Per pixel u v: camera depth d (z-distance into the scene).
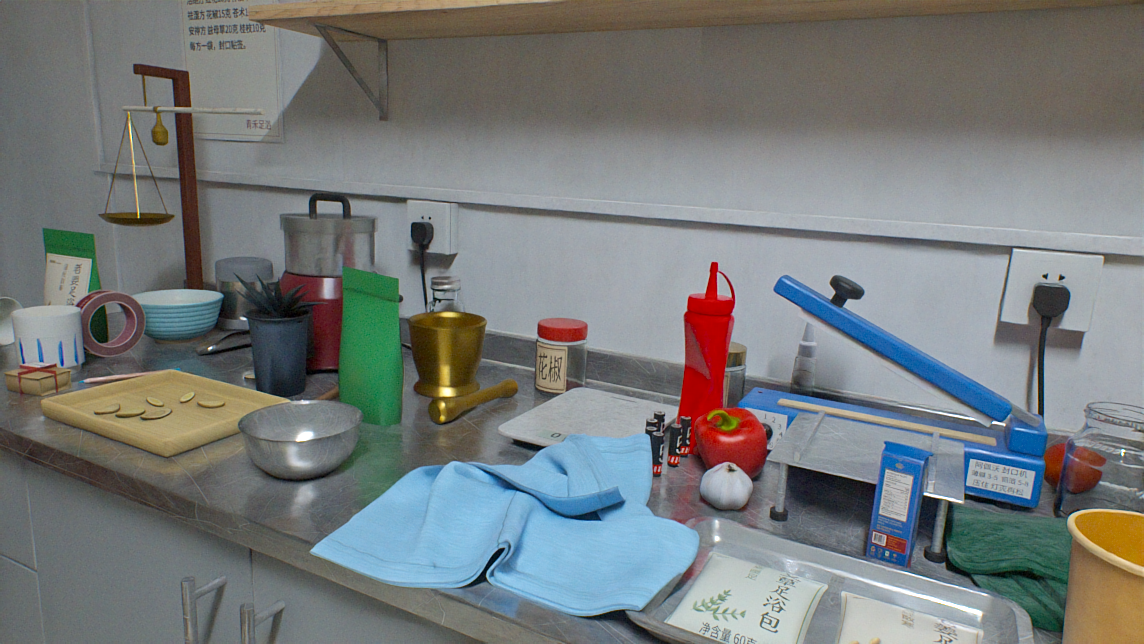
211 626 0.763
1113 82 0.804
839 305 0.831
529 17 0.988
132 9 1.540
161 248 1.631
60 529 0.874
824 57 0.934
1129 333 0.835
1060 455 0.803
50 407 0.887
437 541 0.620
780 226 0.980
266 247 1.474
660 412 0.869
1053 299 0.816
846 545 0.680
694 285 1.065
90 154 1.693
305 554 0.643
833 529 0.709
